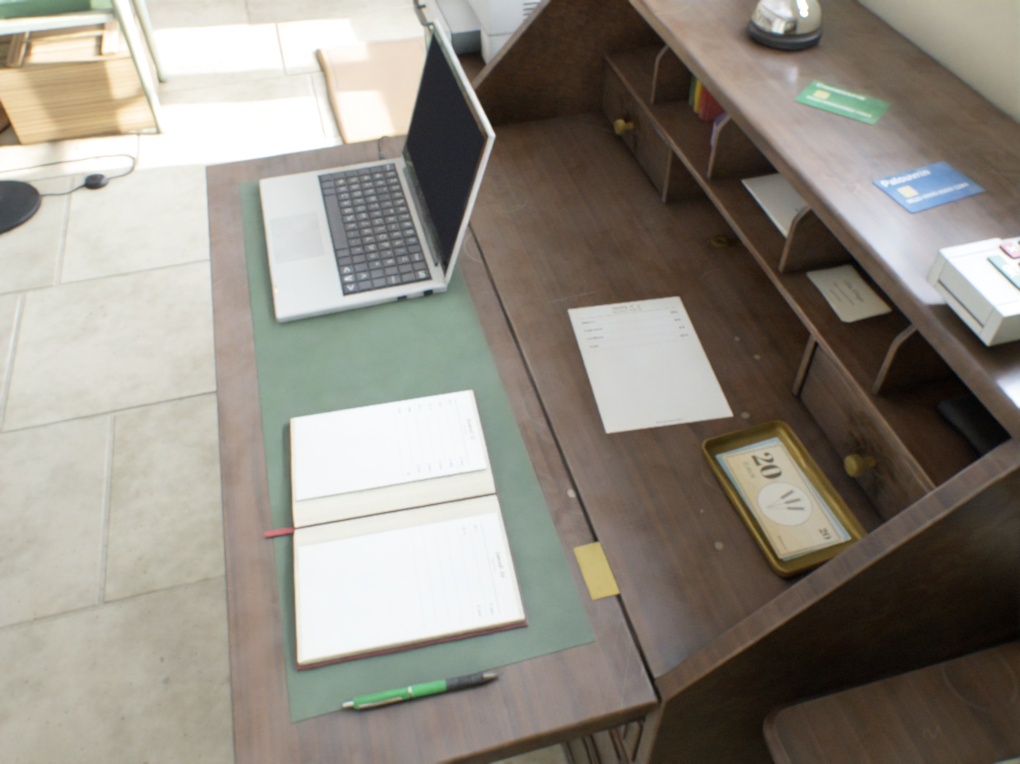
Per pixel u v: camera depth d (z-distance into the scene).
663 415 0.985
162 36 3.340
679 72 1.239
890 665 0.851
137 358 2.115
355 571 0.836
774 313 1.105
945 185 0.796
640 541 0.870
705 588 0.833
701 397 1.004
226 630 1.614
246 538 0.879
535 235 1.222
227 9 3.503
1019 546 0.725
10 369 2.097
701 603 0.822
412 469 0.920
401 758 0.726
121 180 2.654
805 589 0.700
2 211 2.501
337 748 0.733
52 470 1.878
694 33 1.019
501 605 0.811
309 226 1.221
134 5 2.877
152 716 1.503
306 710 0.755
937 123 0.874
